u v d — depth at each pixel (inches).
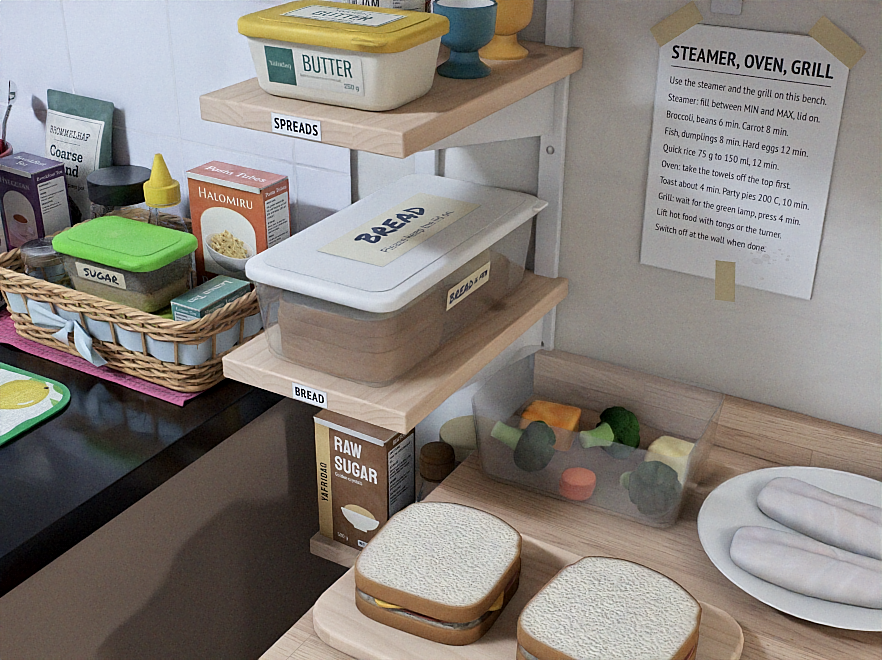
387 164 43.63
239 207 43.55
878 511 34.88
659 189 38.22
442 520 33.07
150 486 38.15
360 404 33.53
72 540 35.50
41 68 50.84
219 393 41.68
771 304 37.88
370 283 32.98
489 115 34.73
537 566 33.29
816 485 37.11
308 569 48.80
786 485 36.25
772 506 35.64
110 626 38.31
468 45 33.50
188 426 39.63
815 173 35.38
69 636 36.66
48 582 35.25
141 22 46.80
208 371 41.38
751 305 38.26
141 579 39.15
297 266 34.04
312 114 30.52
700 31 35.49
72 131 49.65
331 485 43.44
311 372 34.97
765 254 37.21
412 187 40.32
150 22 46.55
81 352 42.44
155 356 41.29
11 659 34.65
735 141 36.27
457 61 34.10
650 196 38.48
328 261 34.39
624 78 37.45
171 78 47.14
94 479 36.71
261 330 43.47
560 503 37.04
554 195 40.05
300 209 46.32
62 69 50.19
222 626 44.12
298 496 46.72
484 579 30.75
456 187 40.35
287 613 48.13
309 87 31.12
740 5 34.53
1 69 52.19
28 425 39.35
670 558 34.55
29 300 42.59
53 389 41.45
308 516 47.77
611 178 39.07
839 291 36.54
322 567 49.80
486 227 37.04
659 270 39.49
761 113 35.51
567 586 30.48
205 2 44.71
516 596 32.10
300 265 34.11
